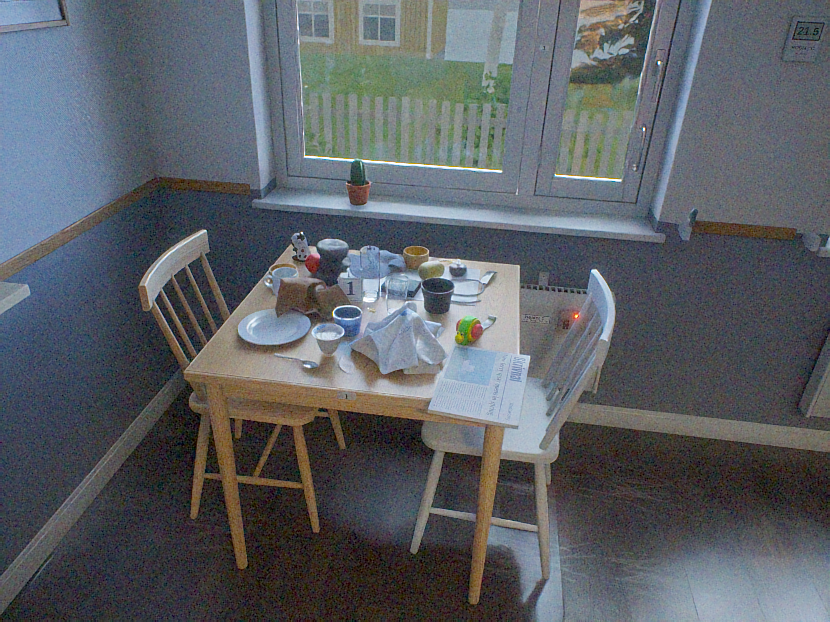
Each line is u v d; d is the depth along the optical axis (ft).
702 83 6.114
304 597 5.831
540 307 7.206
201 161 7.276
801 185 6.440
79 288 6.247
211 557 6.186
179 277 8.105
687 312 7.309
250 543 6.352
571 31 6.516
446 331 5.480
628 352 7.680
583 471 7.450
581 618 5.743
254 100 6.877
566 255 7.184
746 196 6.573
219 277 8.016
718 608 5.886
